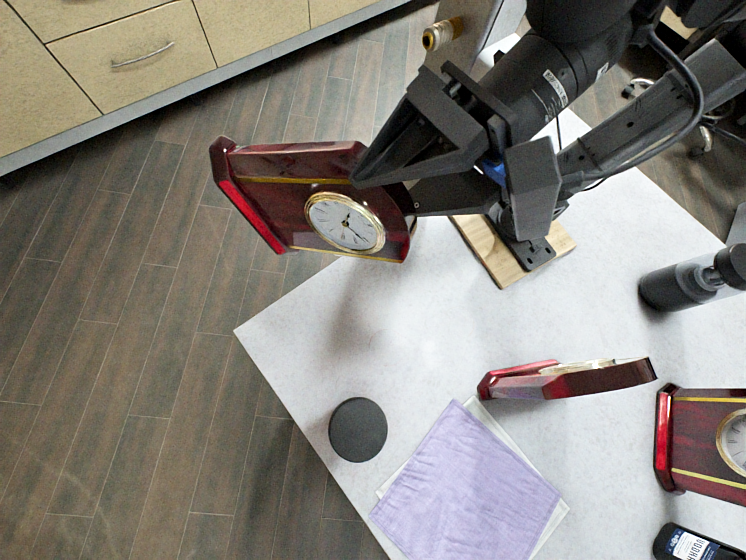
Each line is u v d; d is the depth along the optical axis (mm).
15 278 1257
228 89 1682
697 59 355
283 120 1654
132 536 1034
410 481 464
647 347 577
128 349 1216
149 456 1111
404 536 441
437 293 568
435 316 553
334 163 266
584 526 471
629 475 501
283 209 345
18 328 1199
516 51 223
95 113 1339
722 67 342
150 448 1119
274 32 1559
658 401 541
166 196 1442
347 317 536
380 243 324
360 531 1104
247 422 1178
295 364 502
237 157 312
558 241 621
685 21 212
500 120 203
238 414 1183
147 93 1407
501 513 462
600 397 537
